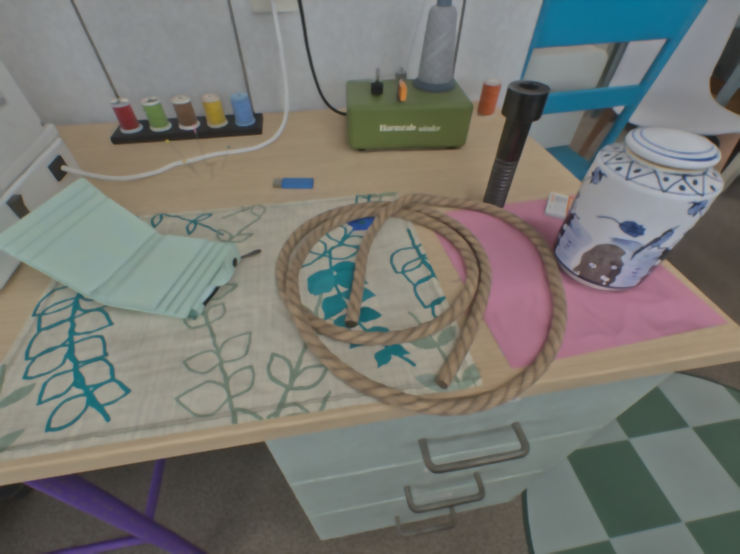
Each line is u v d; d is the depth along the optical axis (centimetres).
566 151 116.4
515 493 73.0
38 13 51.0
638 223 28.1
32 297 33.7
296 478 41.3
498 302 33.5
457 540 82.2
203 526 83.8
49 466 24.0
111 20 52.9
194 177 48.8
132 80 58.7
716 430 99.4
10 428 25.2
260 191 46.5
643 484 90.0
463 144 53.6
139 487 89.3
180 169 50.3
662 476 91.3
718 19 133.6
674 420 101.3
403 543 81.8
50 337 30.5
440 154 53.7
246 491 88.9
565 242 34.3
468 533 83.1
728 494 88.6
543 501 87.3
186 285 32.7
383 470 45.0
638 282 32.9
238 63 59.5
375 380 27.9
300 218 42.3
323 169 50.5
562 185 47.9
